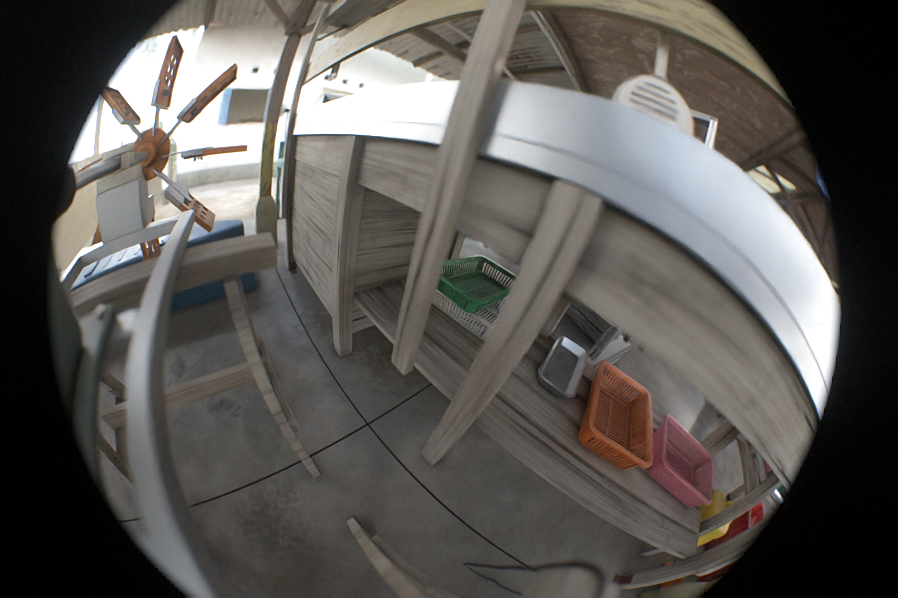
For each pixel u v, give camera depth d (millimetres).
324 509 411
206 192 2205
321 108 577
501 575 322
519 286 302
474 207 348
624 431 528
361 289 810
